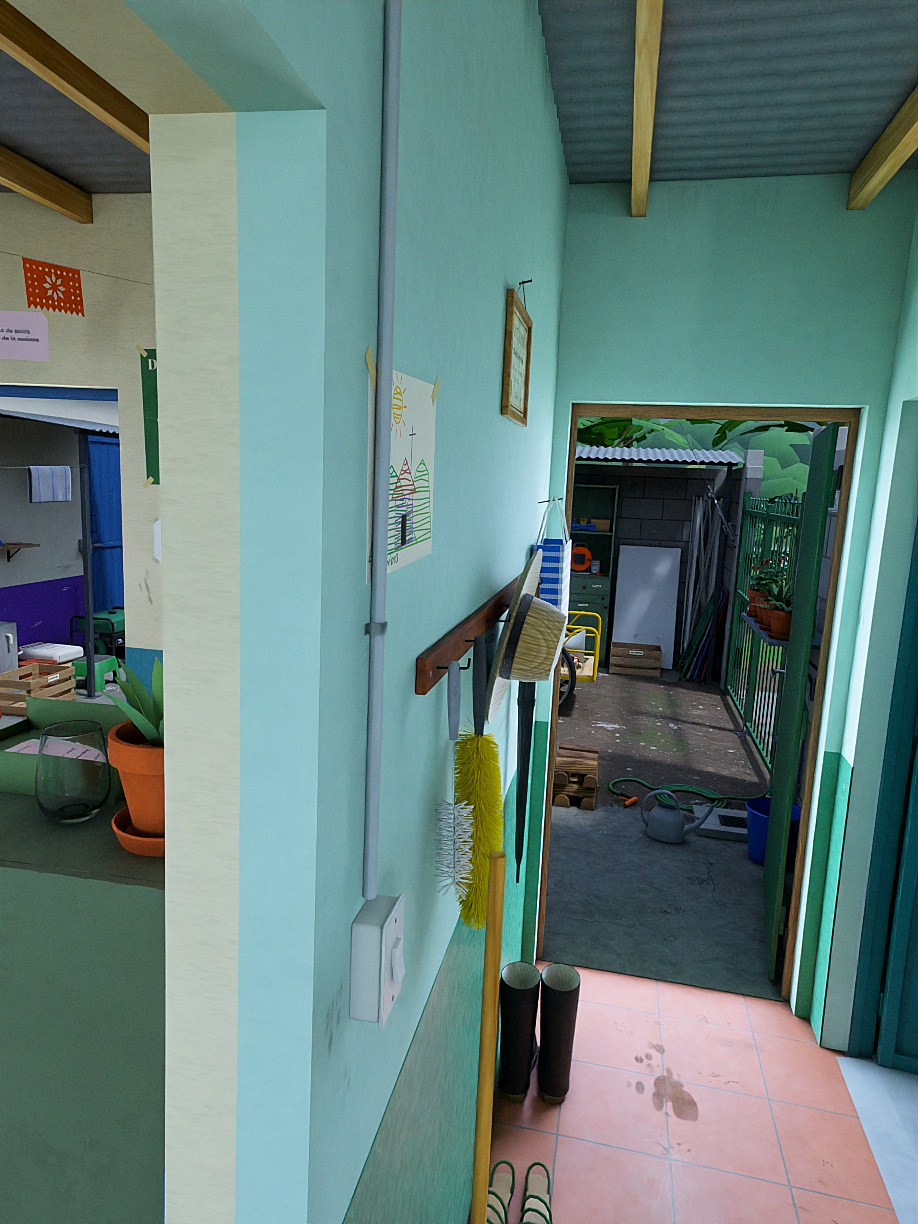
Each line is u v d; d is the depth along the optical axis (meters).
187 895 0.768
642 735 5.878
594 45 1.761
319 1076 0.797
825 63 1.810
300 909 0.746
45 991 0.957
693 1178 2.149
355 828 0.846
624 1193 2.093
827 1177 2.181
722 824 4.272
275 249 0.656
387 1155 1.103
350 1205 0.940
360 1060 0.939
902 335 2.392
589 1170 2.154
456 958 1.544
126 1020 0.940
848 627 2.590
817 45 1.742
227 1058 0.787
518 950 2.868
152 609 3.082
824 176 2.413
